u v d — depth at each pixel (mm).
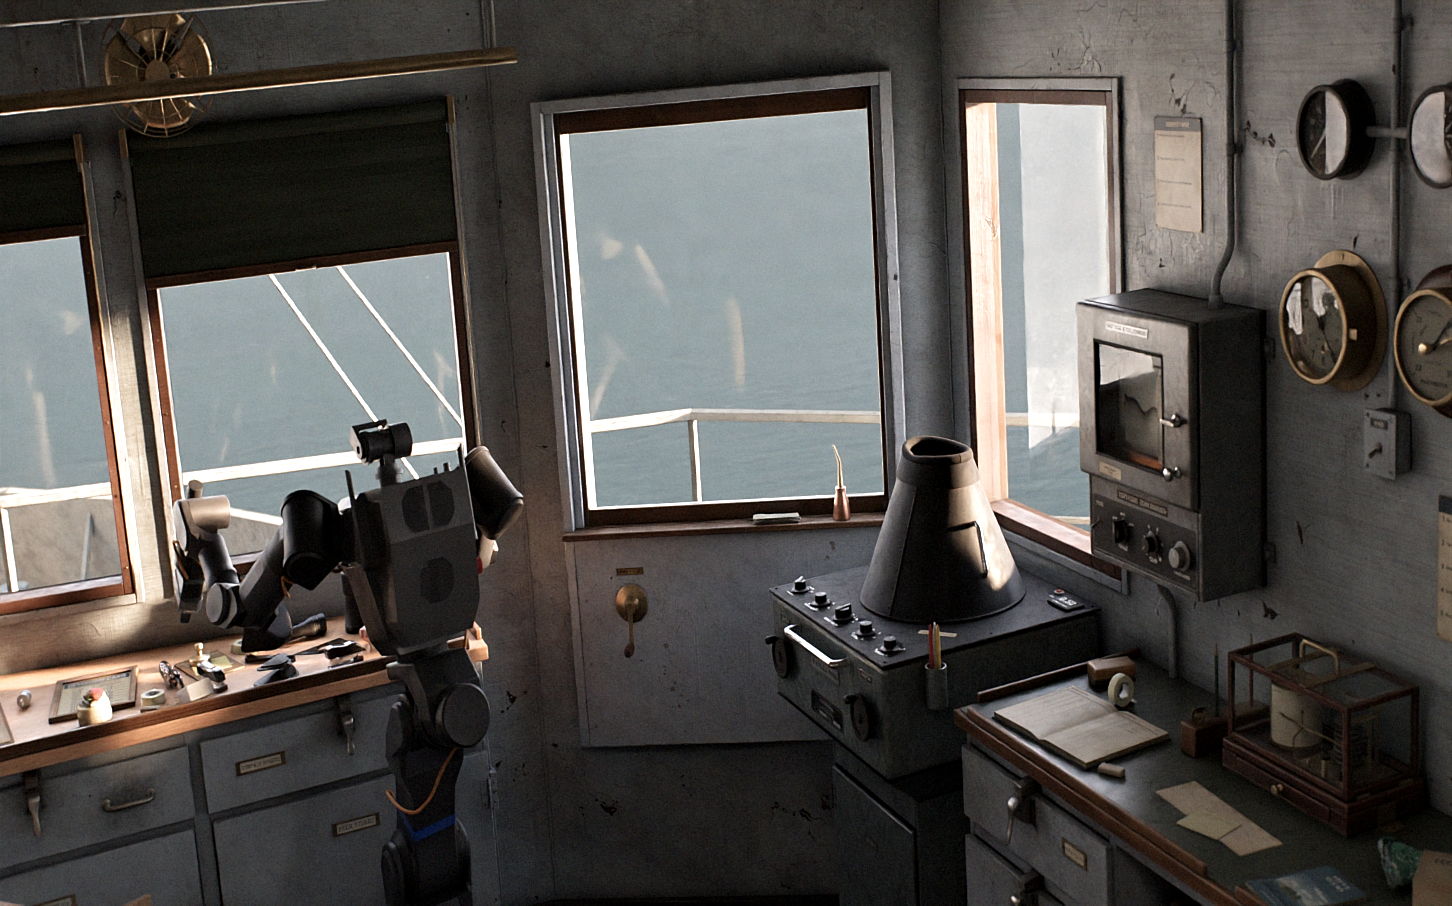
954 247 4280
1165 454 3253
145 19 3943
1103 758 3235
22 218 4114
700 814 4692
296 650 4267
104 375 4243
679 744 4662
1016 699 3565
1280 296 3164
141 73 3979
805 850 4670
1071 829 3188
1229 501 3232
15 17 3136
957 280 4286
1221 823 2962
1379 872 2761
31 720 3967
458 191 4356
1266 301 3202
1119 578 3763
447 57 3513
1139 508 3394
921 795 3749
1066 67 3723
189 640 4407
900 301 4357
